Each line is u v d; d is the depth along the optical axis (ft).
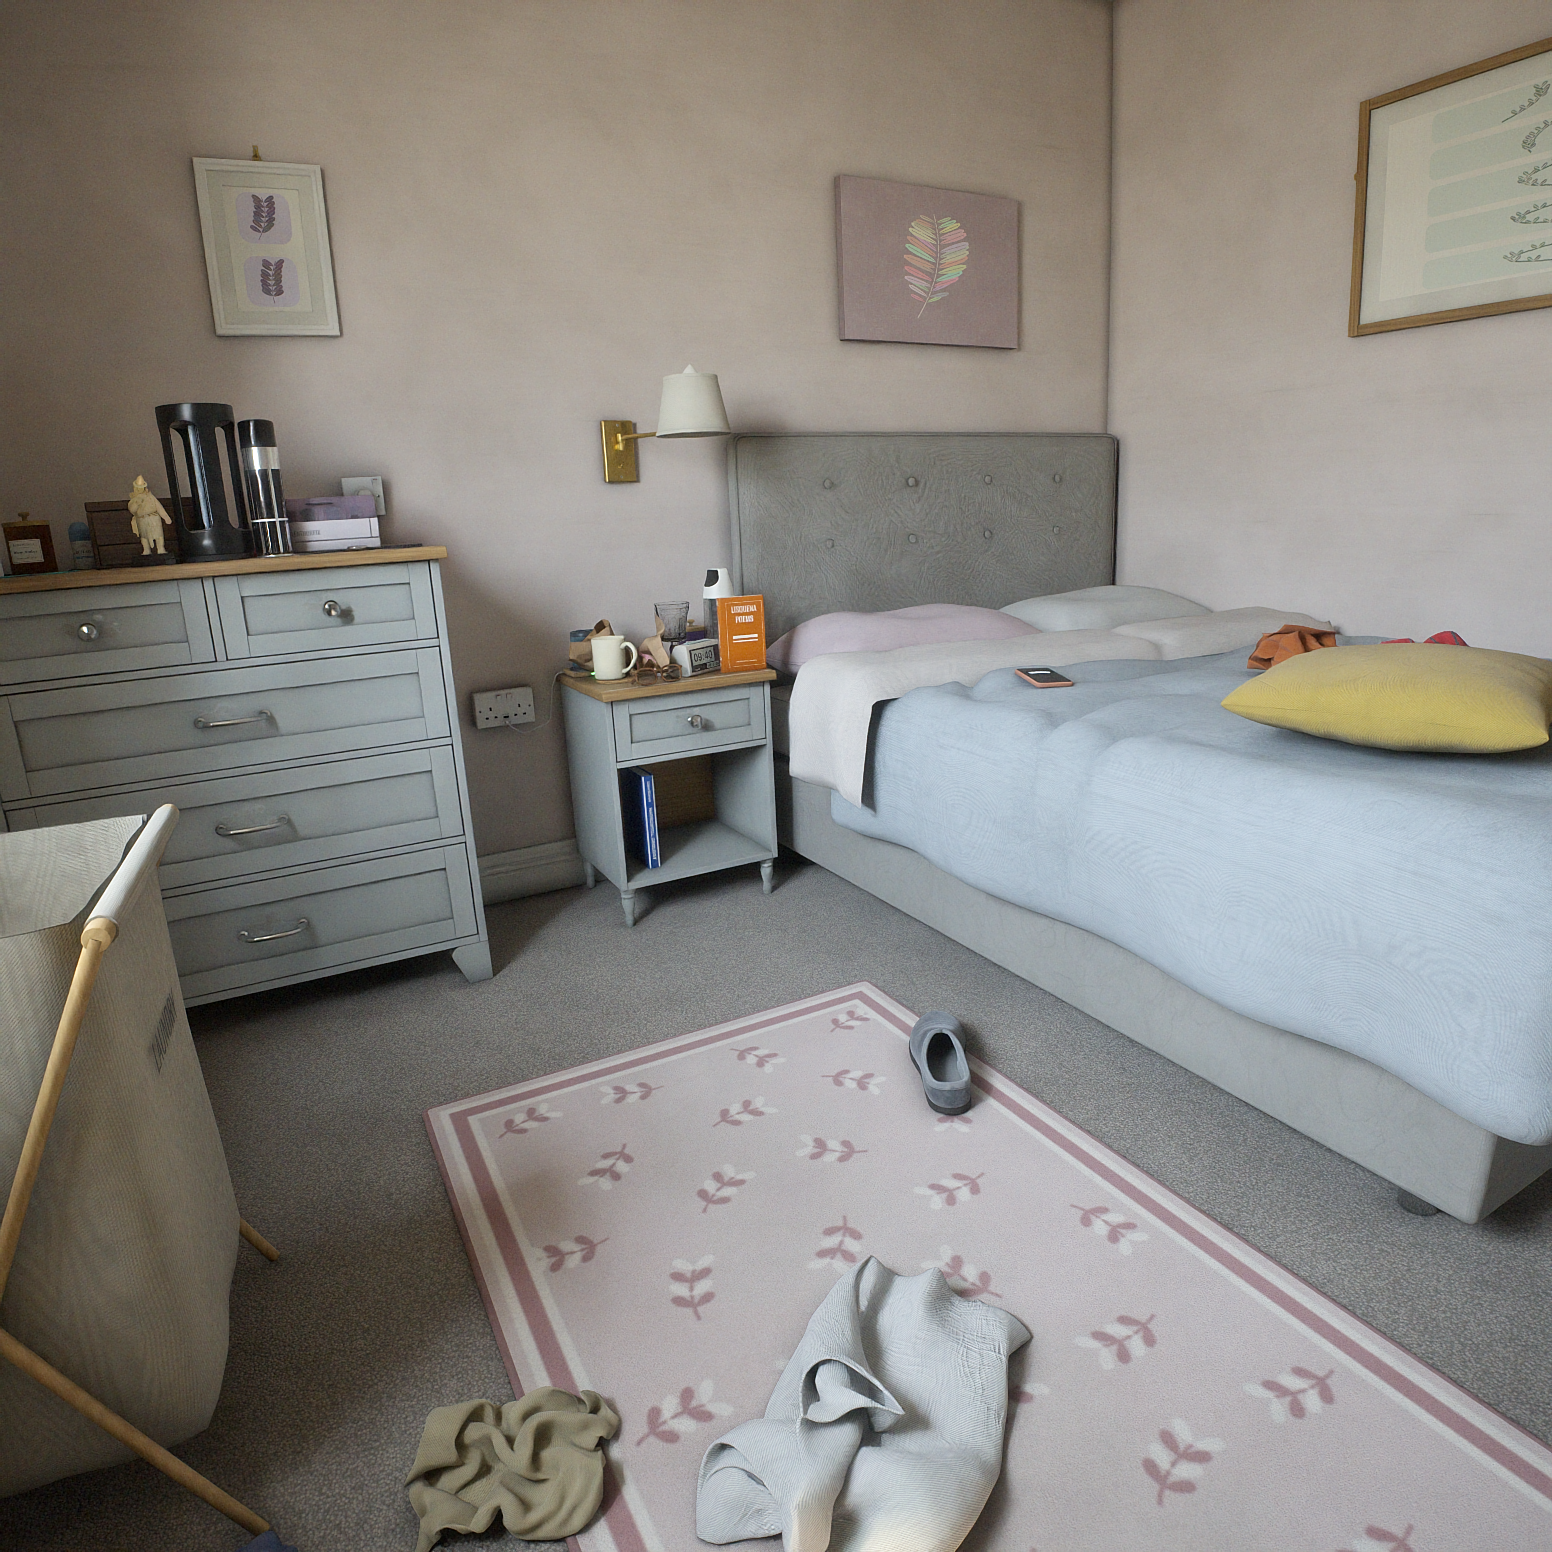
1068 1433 3.241
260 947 6.172
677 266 7.946
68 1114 2.584
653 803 7.744
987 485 9.513
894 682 6.487
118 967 2.824
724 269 8.135
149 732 5.625
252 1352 3.735
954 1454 3.035
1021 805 5.384
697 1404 3.440
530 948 7.399
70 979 2.535
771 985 6.639
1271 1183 4.427
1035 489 9.813
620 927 7.711
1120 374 10.175
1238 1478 3.027
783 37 7.927
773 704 8.377
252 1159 4.965
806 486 8.614
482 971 6.885
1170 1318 3.693
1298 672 4.467
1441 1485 2.927
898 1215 4.362
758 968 6.899
